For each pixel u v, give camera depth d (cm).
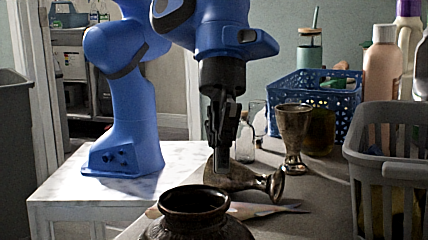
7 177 208.6
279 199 81.2
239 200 81.8
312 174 91.6
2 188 208.7
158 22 83.8
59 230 269.0
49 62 266.3
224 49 76.6
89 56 119.1
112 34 117.7
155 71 449.5
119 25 120.4
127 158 128.9
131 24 123.1
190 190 54.4
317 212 76.6
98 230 162.5
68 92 450.6
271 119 113.3
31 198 117.6
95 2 454.5
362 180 60.8
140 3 121.7
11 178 209.6
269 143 110.0
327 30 192.8
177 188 54.0
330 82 154.2
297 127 88.8
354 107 105.1
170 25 83.0
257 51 77.5
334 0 189.1
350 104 104.2
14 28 246.6
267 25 201.0
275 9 198.2
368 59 90.8
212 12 78.4
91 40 117.2
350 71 128.4
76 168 136.1
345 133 106.3
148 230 52.0
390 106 84.2
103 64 119.4
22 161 210.6
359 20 187.6
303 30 156.6
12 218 213.8
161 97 453.9
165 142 155.9
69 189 122.1
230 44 75.9
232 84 75.8
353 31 189.4
